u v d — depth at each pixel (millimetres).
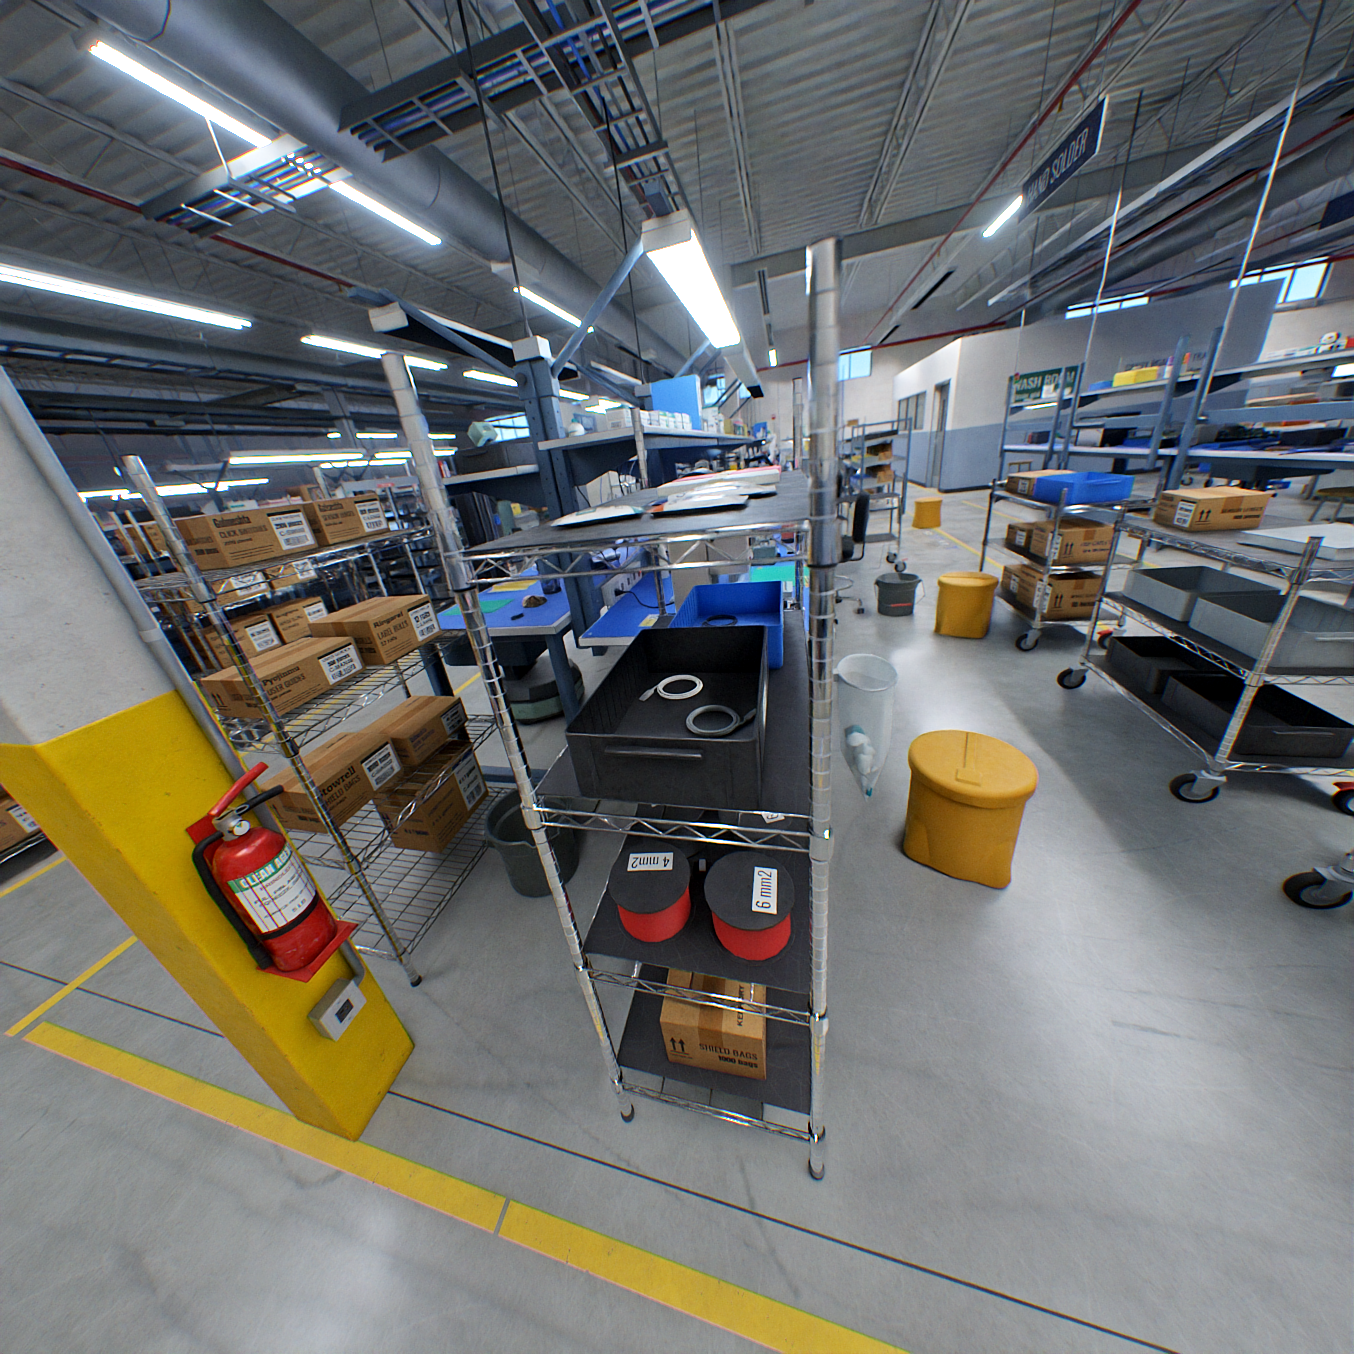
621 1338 813
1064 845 1595
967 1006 1199
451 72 2157
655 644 1029
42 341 3590
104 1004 1528
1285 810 1605
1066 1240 845
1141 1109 986
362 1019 1129
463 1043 1277
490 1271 901
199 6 1770
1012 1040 1122
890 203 6825
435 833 1730
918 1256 850
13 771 702
